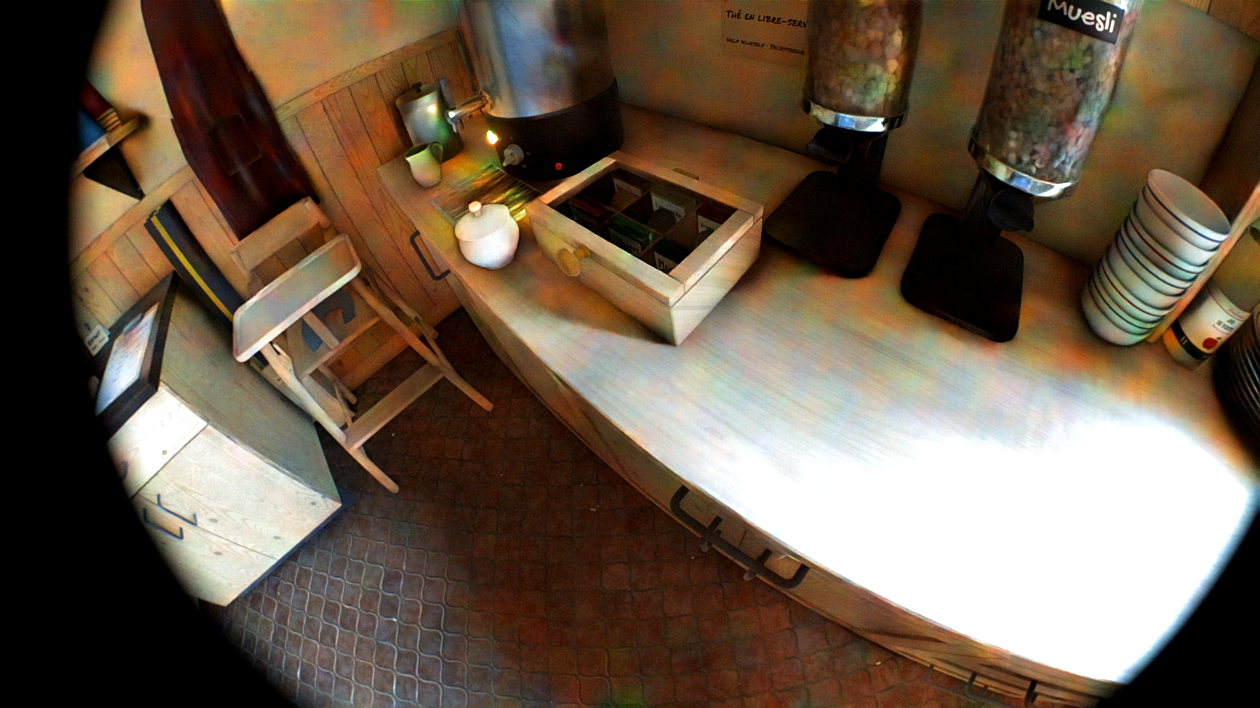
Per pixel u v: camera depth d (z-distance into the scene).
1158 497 0.191
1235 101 0.209
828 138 0.411
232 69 0.615
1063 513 0.222
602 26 0.604
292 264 0.958
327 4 0.806
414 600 0.700
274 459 0.640
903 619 0.314
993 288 0.424
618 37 0.841
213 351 0.634
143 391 0.308
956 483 0.274
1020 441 0.289
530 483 1.045
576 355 0.413
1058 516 0.222
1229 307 0.219
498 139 0.636
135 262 0.473
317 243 1.023
